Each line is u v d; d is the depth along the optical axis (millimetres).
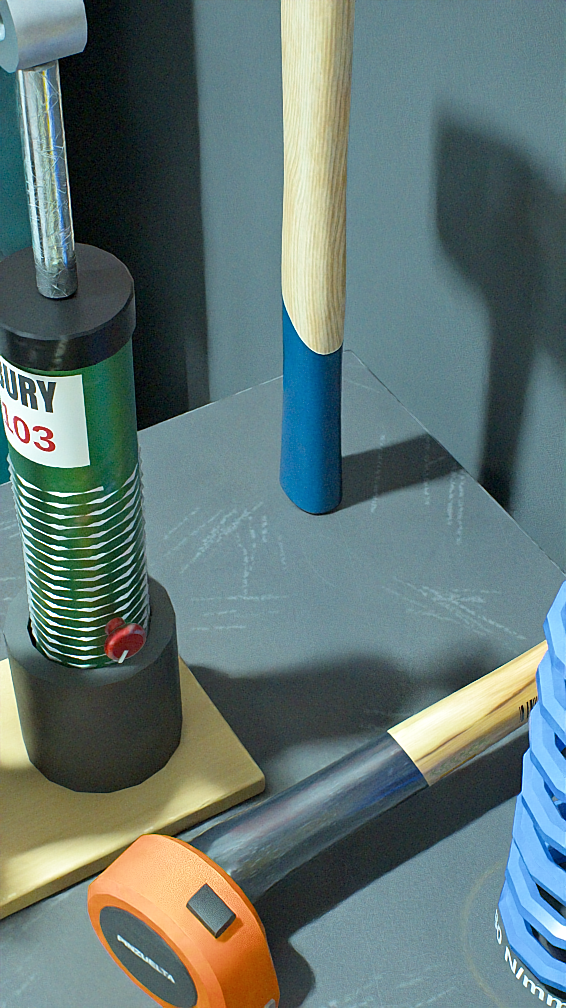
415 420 932
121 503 640
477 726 717
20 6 489
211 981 640
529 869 648
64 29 498
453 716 714
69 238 564
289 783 763
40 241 562
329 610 835
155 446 918
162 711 730
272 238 1088
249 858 673
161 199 1231
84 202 1381
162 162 1203
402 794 709
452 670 809
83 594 666
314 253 765
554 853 727
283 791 696
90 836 730
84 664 698
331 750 776
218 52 1057
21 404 596
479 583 848
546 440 883
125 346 593
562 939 655
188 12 1073
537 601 840
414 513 882
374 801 699
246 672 808
